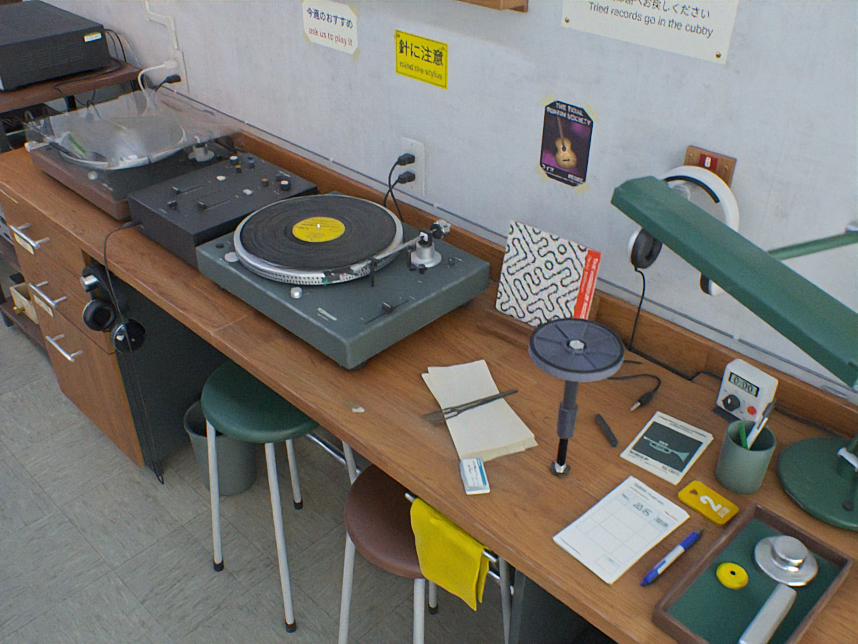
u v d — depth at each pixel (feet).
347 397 4.404
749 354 4.496
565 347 3.501
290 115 6.638
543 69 4.690
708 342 4.560
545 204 5.097
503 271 4.890
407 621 6.500
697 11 3.912
